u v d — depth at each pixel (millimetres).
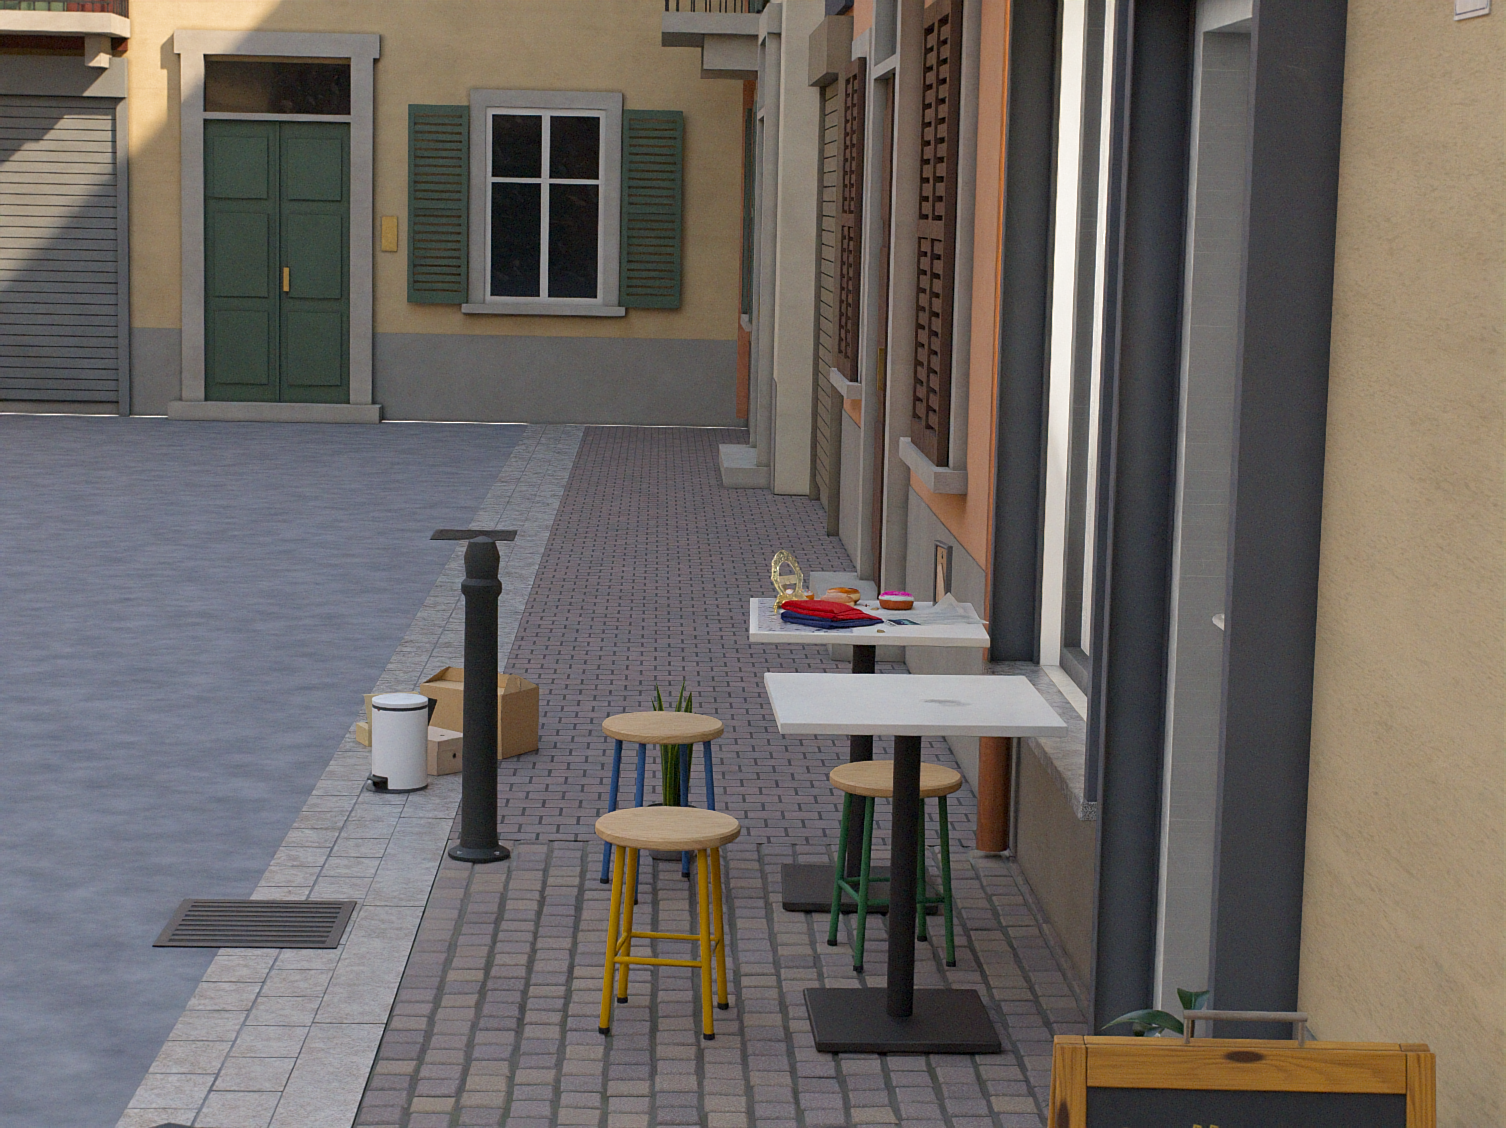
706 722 7145
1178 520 5308
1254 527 4214
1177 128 5299
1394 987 3759
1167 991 5404
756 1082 5645
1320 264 4164
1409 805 3701
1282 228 4155
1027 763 7420
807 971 6464
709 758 7085
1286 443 4199
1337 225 4151
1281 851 4283
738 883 7283
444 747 8539
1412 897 3678
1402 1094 3311
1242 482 4204
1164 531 5402
